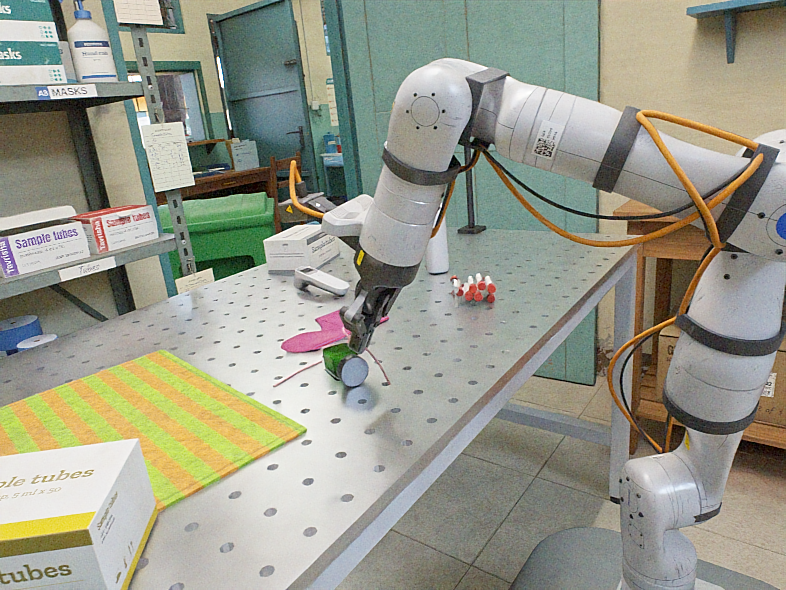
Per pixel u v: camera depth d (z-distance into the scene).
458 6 1.988
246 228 2.151
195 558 0.462
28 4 1.061
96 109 1.547
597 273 1.083
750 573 1.270
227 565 0.452
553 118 0.475
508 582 1.324
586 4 1.759
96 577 0.396
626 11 1.792
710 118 1.744
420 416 0.644
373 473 0.550
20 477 0.448
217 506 0.524
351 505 0.508
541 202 2.052
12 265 1.104
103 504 0.411
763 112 1.657
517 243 1.371
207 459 0.595
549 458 1.767
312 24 5.741
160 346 0.941
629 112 0.461
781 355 1.484
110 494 0.424
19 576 0.389
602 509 1.521
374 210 0.583
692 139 1.792
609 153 0.465
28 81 1.076
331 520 0.491
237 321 1.024
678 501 0.669
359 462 0.570
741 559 1.310
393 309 1.002
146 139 1.235
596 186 0.495
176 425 0.672
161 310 1.136
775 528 1.389
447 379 0.725
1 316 1.414
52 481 0.440
